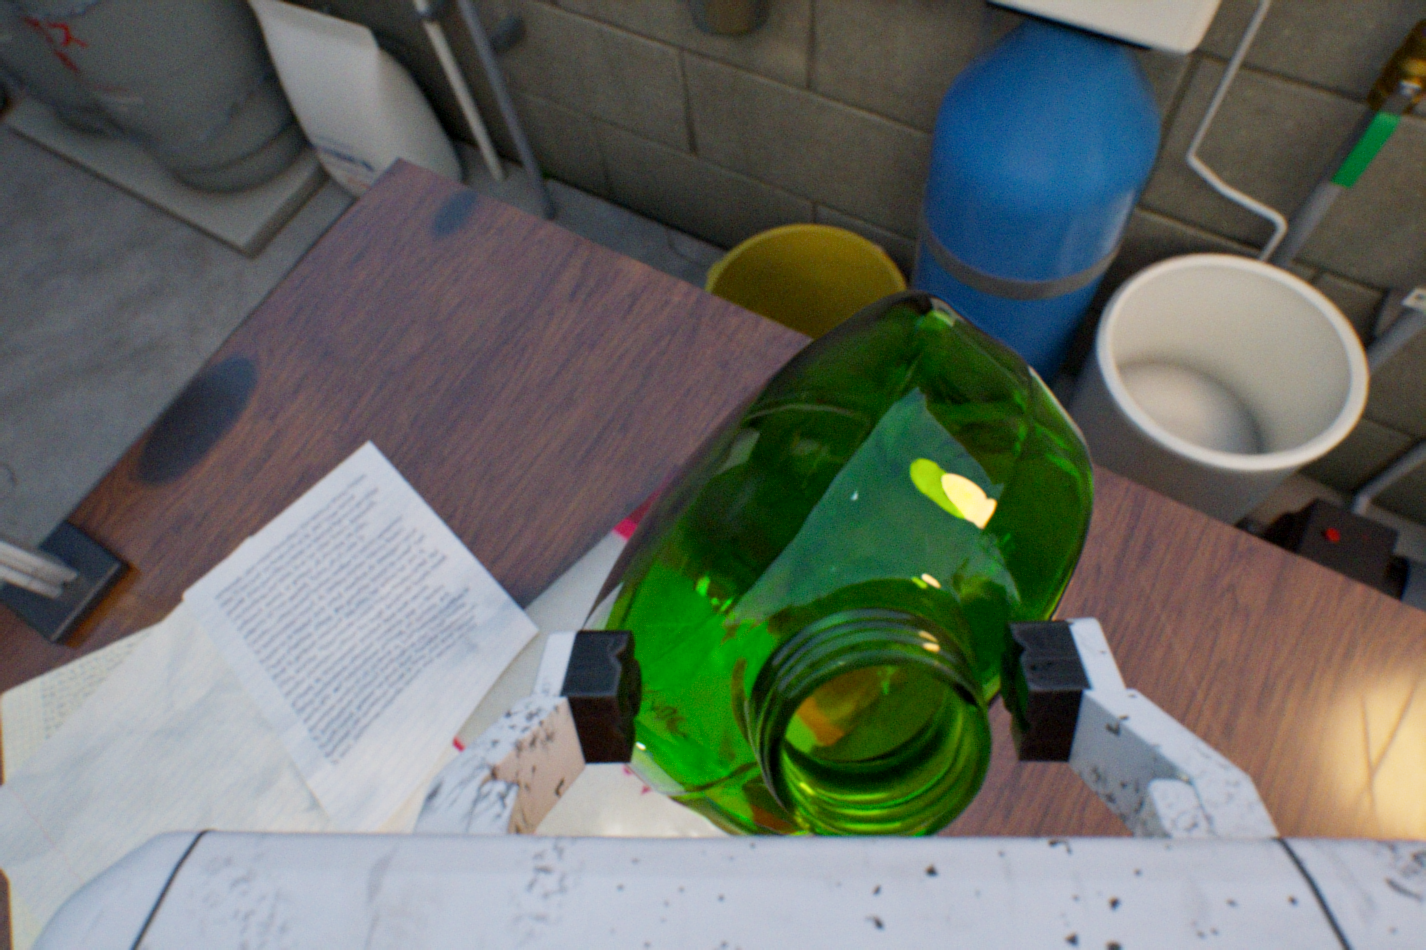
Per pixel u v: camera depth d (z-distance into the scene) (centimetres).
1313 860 10.4
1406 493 112.2
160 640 54.9
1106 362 78.4
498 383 60.5
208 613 55.3
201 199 167.1
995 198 69.1
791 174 127.1
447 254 66.1
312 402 61.7
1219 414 92.0
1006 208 69.2
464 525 56.2
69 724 53.3
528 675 47.5
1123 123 64.9
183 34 139.1
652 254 154.3
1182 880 10.3
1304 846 10.6
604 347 60.8
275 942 10.8
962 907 10.3
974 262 76.4
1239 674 47.1
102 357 158.9
